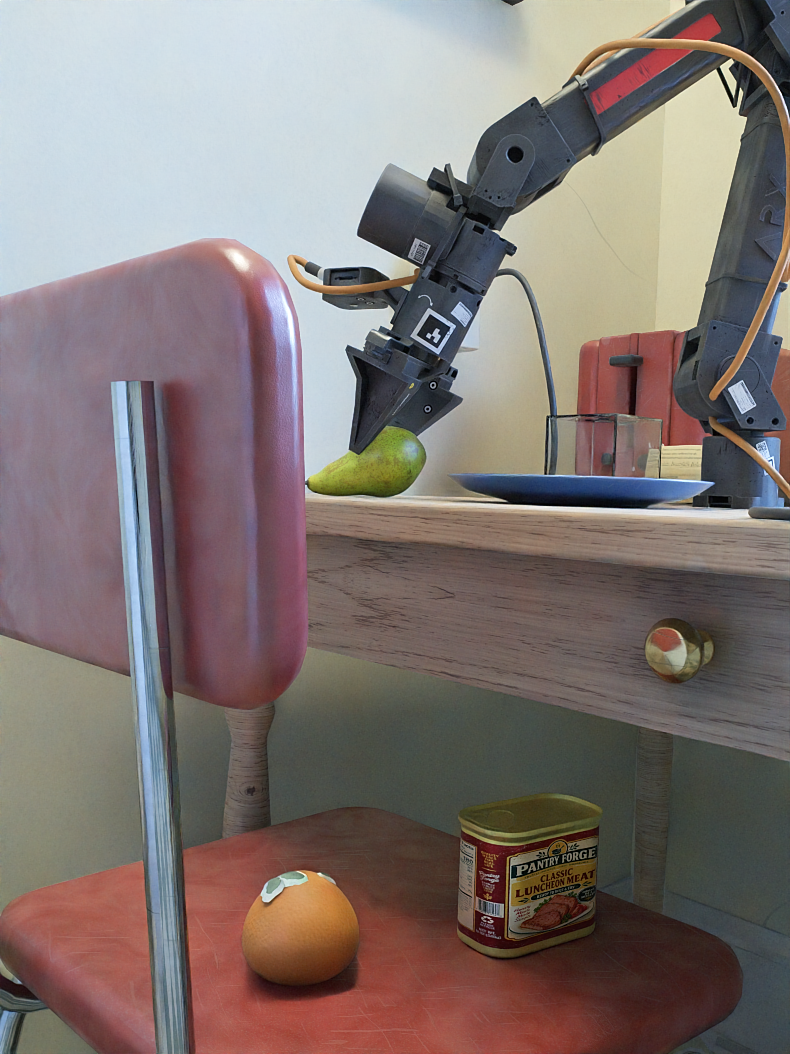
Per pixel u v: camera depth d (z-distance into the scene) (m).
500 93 1.257
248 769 0.906
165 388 0.432
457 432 1.242
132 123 0.944
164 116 0.965
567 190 1.350
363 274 0.831
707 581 0.545
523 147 0.781
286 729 1.099
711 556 0.473
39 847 0.926
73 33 0.903
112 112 0.931
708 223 1.427
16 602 0.576
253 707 0.431
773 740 0.517
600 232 1.399
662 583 0.566
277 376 0.393
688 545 0.482
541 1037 0.559
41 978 0.637
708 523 0.474
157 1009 0.453
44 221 0.896
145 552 0.429
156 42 0.955
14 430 0.551
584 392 1.188
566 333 1.365
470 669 0.680
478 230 0.819
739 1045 1.375
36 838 0.923
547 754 1.389
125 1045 0.560
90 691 0.949
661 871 1.333
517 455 1.315
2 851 0.903
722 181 1.410
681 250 1.460
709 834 1.431
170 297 0.421
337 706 1.144
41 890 0.734
